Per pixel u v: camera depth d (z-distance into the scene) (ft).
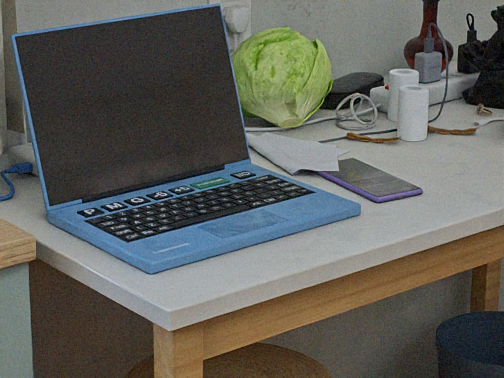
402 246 5.412
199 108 6.007
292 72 6.615
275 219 5.455
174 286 4.936
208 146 6.023
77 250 5.266
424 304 8.687
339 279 5.386
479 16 8.347
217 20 6.094
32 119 5.516
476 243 5.868
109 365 7.194
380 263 5.357
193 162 5.970
